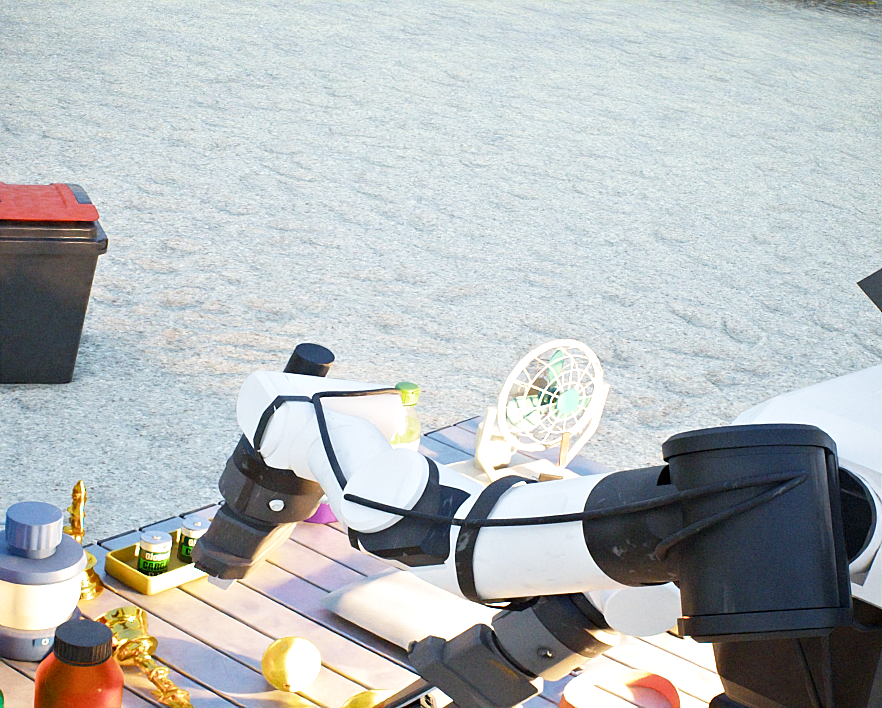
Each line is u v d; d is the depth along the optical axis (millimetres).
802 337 4970
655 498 1014
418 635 1841
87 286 3797
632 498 1043
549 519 1071
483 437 2152
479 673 1496
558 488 1105
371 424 1385
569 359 4538
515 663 1490
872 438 1086
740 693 1235
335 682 1772
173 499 3478
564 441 2199
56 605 1698
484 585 1145
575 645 1461
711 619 979
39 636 1705
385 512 1182
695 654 1924
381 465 1220
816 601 978
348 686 1768
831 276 5596
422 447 2361
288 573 1978
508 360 4471
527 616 1474
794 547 980
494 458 2278
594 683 1833
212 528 1513
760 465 990
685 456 1013
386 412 1453
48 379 3918
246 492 1476
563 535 1075
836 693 1155
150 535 1903
